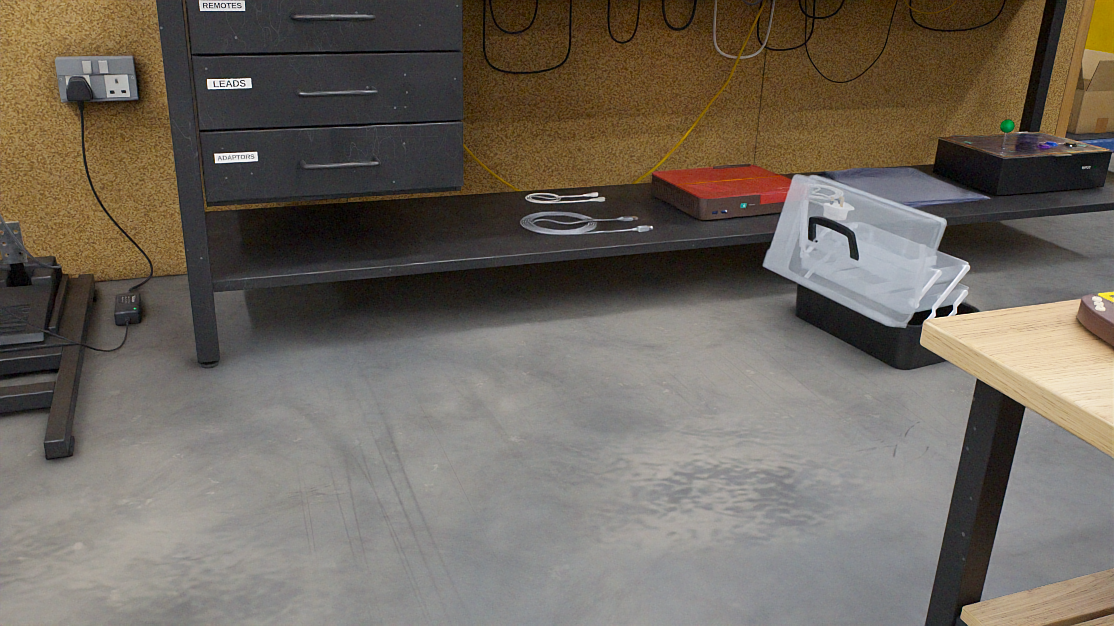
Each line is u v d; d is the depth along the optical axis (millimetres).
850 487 1514
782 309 2195
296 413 1676
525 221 2156
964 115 2894
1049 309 984
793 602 1254
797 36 2607
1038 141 2654
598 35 2414
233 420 1647
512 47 2351
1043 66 2778
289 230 2056
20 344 1784
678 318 2126
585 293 2248
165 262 2251
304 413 1677
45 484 1450
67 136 2087
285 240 1995
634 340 2009
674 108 2558
